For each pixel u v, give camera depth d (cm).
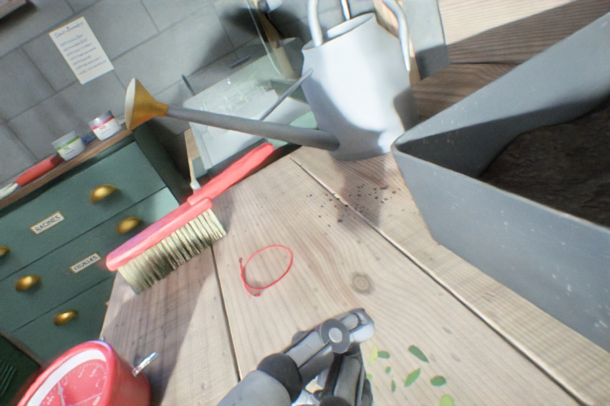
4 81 131.1
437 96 50.8
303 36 119.2
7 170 143.8
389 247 30.8
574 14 37.8
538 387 17.9
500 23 46.4
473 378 19.6
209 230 48.0
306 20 110.0
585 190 21.9
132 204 117.5
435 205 24.1
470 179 18.8
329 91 41.7
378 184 39.5
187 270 43.8
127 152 110.3
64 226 115.5
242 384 11.8
